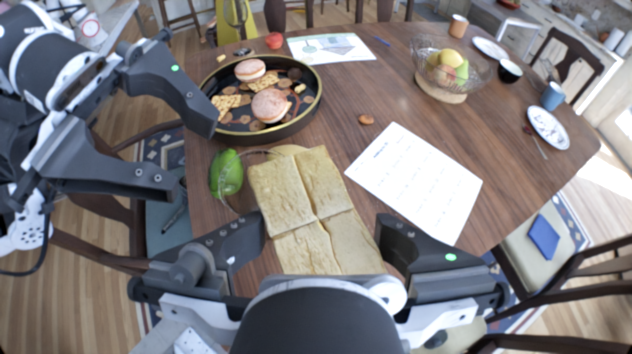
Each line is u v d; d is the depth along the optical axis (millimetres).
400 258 142
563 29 1625
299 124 592
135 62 138
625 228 1190
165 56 151
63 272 1005
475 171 559
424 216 490
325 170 186
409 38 940
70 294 941
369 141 600
